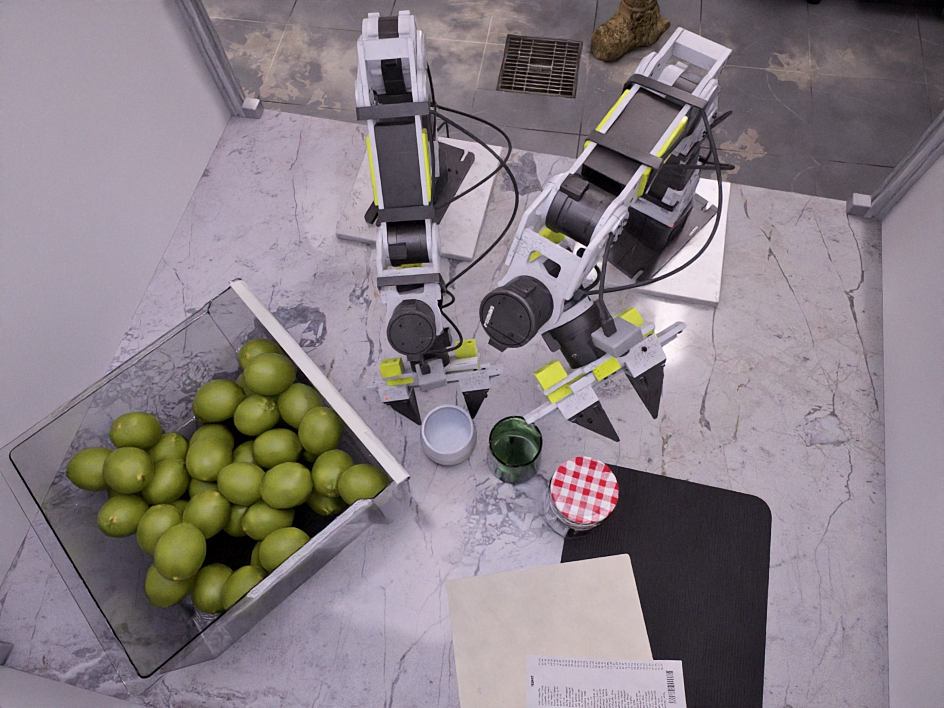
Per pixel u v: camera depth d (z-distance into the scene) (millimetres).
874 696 856
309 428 894
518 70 2524
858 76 2430
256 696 883
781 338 1065
